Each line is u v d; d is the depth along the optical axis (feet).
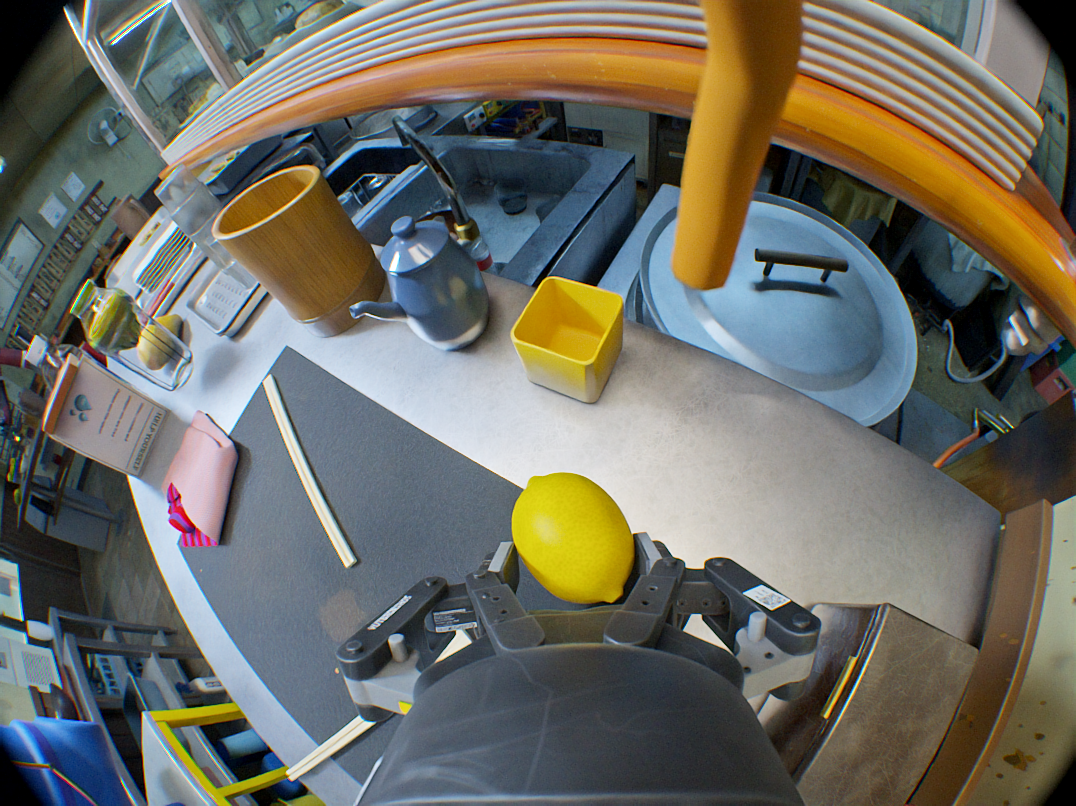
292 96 0.619
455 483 0.751
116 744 1.094
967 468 0.955
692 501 0.668
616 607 0.360
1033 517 0.317
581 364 0.633
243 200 0.716
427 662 0.364
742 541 0.621
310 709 0.590
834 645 0.406
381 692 0.265
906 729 0.245
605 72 0.321
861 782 0.232
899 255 3.232
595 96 0.358
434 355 0.899
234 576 0.744
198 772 0.848
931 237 3.041
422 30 0.390
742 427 0.704
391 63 0.466
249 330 1.125
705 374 0.762
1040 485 0.475
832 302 1.408
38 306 3.605
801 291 1.448
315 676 0.622
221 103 0.684
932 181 0.196
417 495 0.754
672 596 0.343
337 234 0.804
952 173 0.171
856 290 1.439
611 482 0.709
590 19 0.308
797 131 0.267
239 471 0.869
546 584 0.522
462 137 2.422
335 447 0.836
